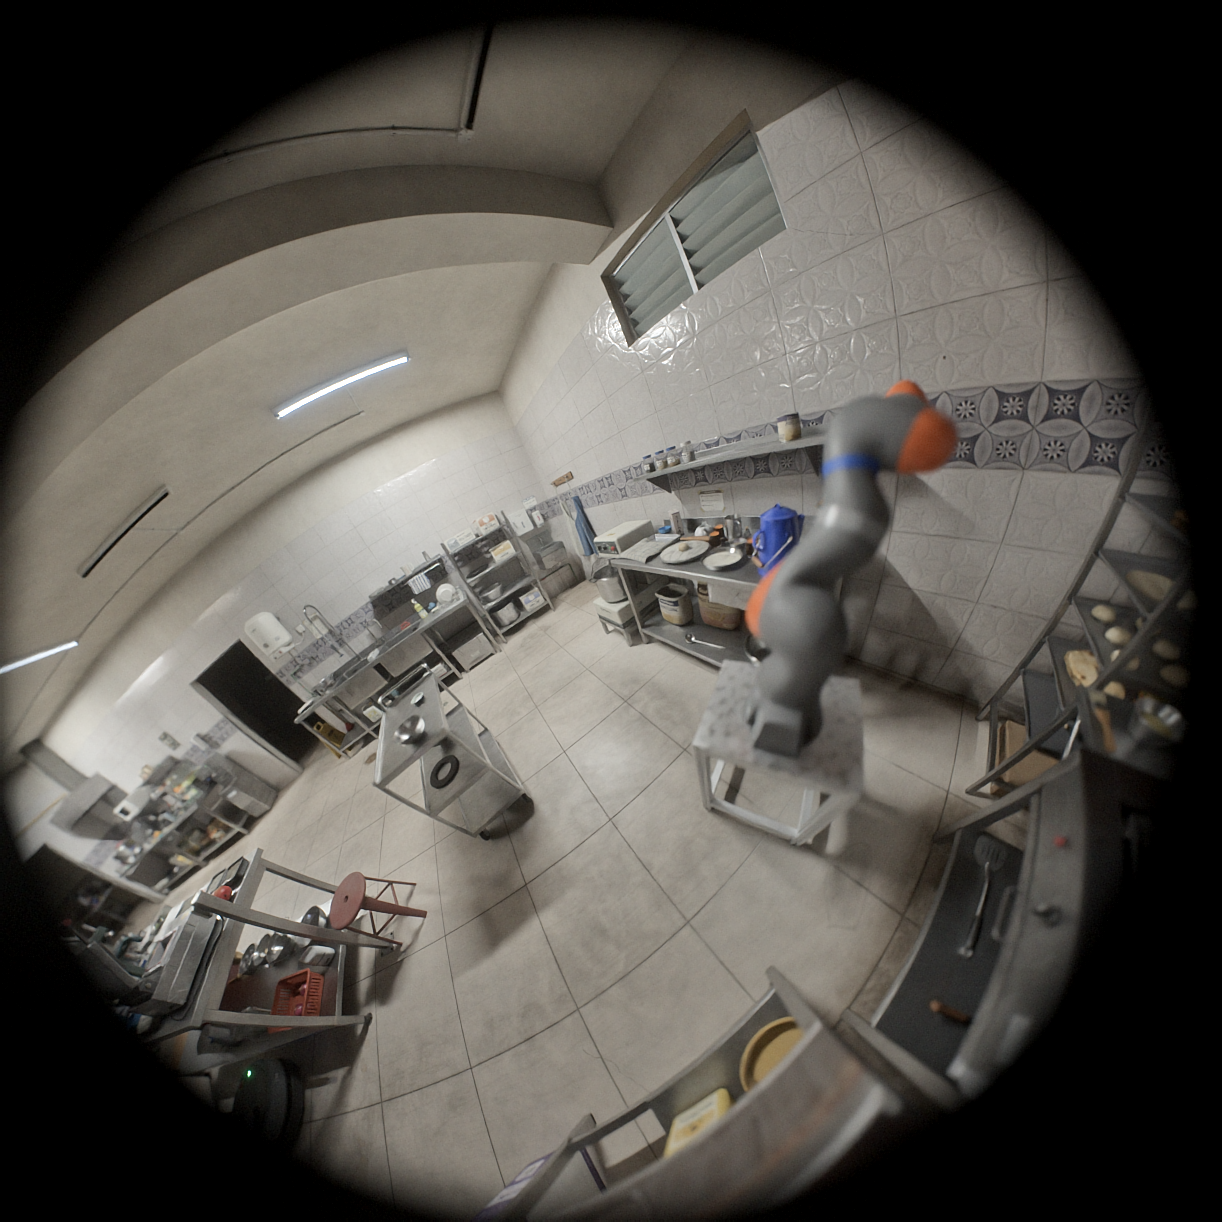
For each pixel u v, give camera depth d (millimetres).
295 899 1069
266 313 401
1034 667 407
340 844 1487
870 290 357
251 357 618
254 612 2025
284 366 819
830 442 330
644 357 1240
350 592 2649
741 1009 392
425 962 733
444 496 2939
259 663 3466
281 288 360
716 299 748
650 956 632
